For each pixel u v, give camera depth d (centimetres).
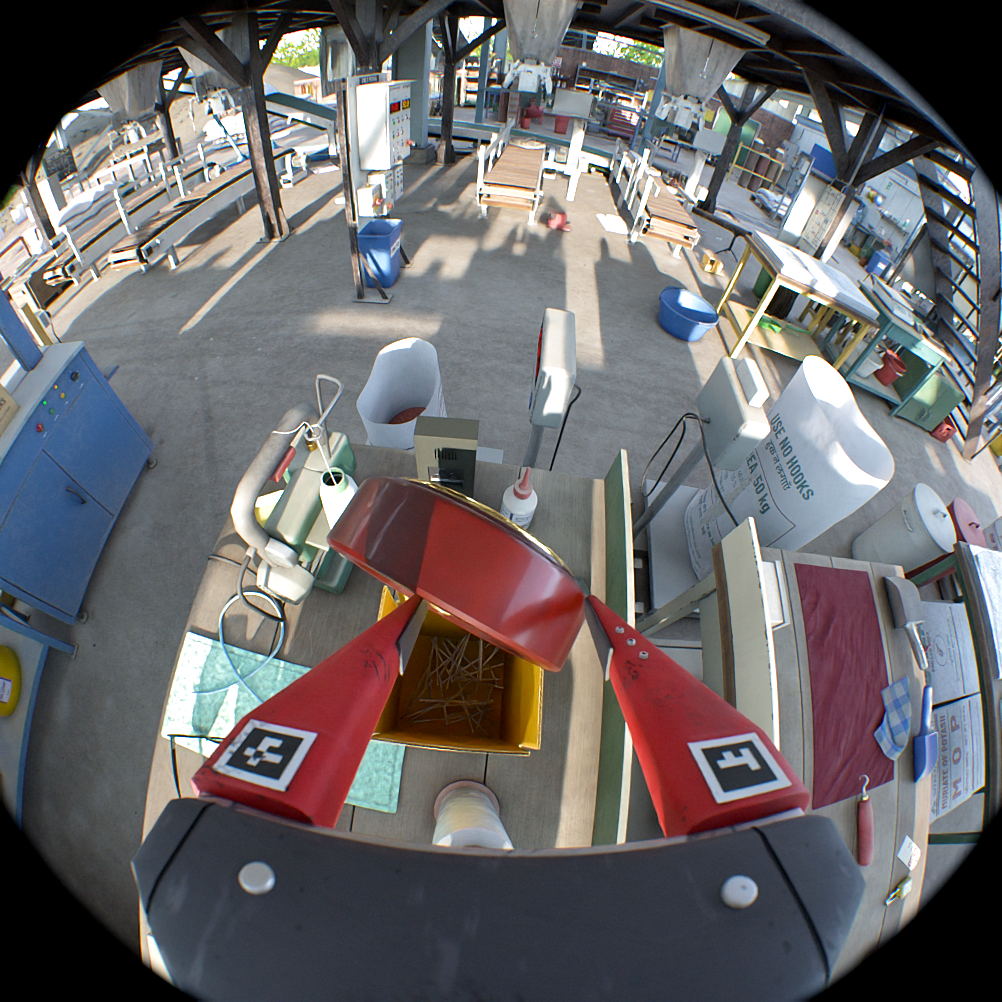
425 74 333.7
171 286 252.3
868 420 252.2
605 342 242.9
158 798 39.5
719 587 72.5
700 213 386.2
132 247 226.9
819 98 138.2
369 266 223.8
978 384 192.3
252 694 51.2
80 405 107.5
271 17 162.8
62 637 112.6
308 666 55.7
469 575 14.4
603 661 13.2
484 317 242.9
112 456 131.5
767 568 62.1
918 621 62.8
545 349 86.3
